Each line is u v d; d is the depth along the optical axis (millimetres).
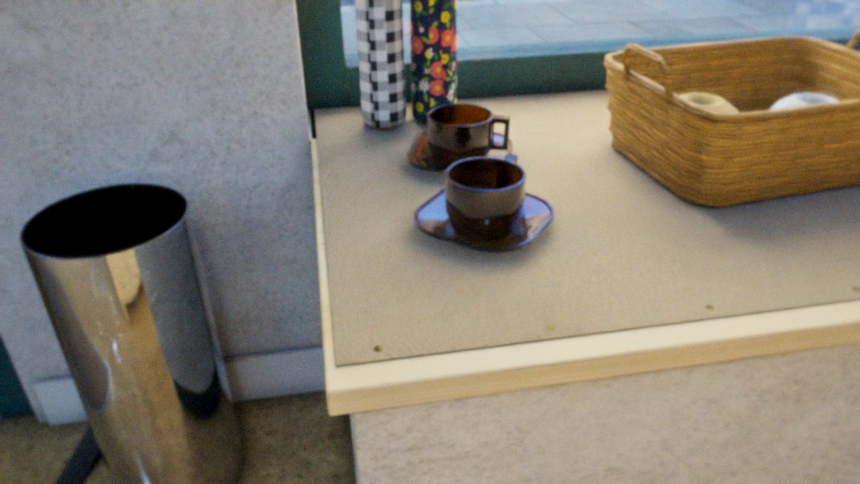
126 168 981
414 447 615
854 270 691
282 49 935
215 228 1056
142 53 904
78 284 778
